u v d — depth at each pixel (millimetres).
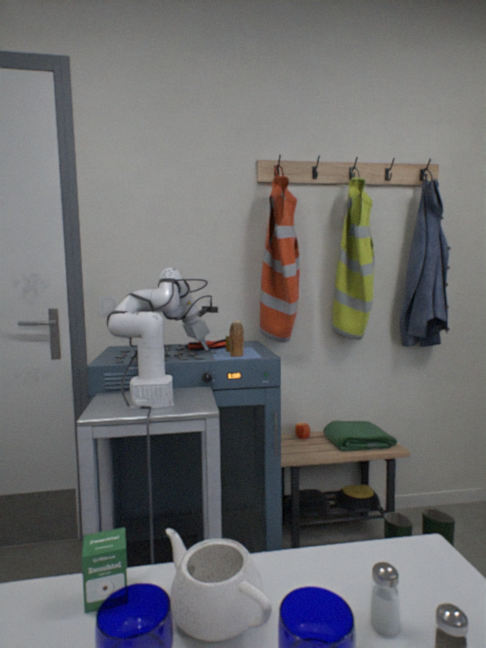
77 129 1811
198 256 1942
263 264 1897
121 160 1850
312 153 1973
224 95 1887
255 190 1950
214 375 1540
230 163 1921
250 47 1883
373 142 2011
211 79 1872
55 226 1830
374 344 2117
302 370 2074
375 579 558
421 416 2197
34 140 1784
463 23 2017
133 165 1860
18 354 1861
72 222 1840
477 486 2290
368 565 693
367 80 1976
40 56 1758
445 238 1972
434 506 2244
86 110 1809
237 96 1896
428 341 2060
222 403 1555
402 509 2217
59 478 1943
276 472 1615
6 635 569
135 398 1235
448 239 2119
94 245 1869
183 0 1823
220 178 1921
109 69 1807
